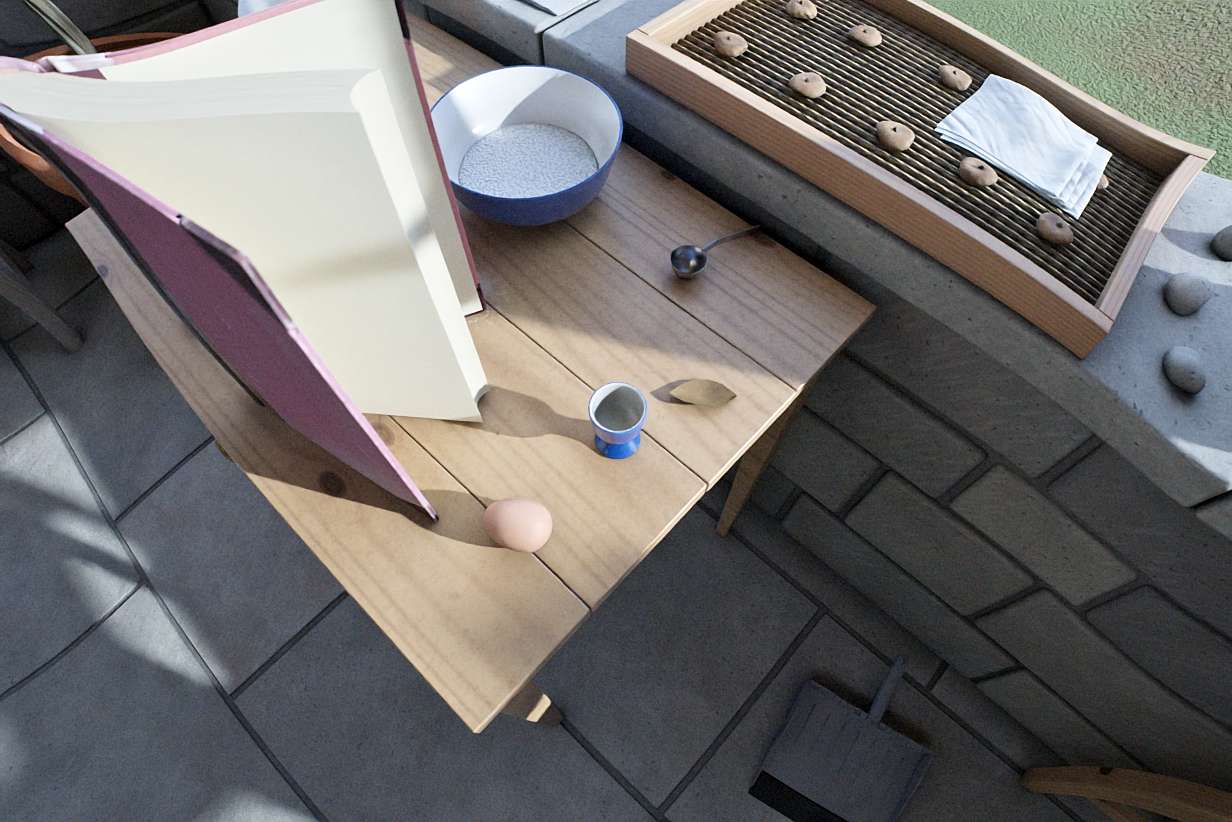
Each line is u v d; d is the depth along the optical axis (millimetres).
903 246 632
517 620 528
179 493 1356
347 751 1139
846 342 663
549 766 1134
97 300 1592
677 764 1137
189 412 1443
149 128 321
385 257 407
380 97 340
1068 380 587
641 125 770
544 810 1102
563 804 1107
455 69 839
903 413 821
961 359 702
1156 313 601
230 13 1548
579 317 664
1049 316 571
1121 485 638
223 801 1084
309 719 1162
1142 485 615
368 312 462
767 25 766
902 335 740
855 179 626
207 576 1277
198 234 272
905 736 1112
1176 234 653
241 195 367
